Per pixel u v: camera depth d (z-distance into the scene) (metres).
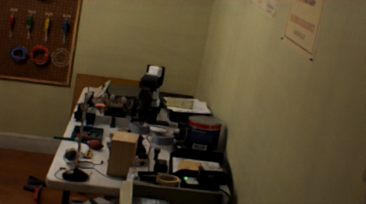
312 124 1.845
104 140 3.277
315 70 1.900
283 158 2.100
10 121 4.917
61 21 4.701
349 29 1.648
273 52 2.497
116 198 3.780
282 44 2.368
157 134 3.397
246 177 2.618
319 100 1.815
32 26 4.700
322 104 1.781
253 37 2.955
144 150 3.110
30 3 4.652
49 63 4.785
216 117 3.684
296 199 1.875
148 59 4.834
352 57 1.595
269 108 2.416
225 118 3.371
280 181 2.088
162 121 3.748
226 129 3.286
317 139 1.775
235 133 3.021
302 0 2.166
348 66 1.615
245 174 2.648
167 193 2.562
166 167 2.918
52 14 4.683
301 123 1.959
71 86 4.863
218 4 4.403
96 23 4.739
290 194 1.947
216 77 3.943
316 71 1.888
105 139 3.296
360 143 1.451
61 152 3.000
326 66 1.798
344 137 1.563
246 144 2.729
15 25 4.692
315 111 1.836
